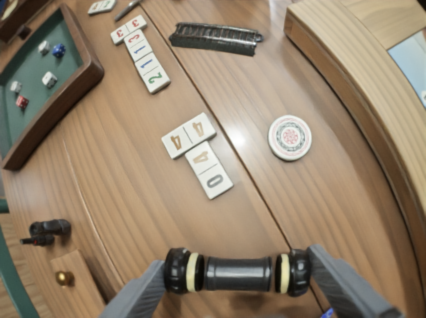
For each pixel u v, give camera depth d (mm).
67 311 230
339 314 103
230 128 226
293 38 218
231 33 232
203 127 222
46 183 256
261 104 224
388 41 162
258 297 201
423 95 150
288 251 203
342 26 172
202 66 239
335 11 175
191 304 210
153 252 223
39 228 186
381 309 71
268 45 231
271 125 212
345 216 197
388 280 176
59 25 290
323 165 207
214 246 214
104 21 277
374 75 162
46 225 198
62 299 233
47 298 238
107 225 234
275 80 225
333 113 211
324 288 135
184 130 225
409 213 166
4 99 291
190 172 227
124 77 254
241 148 222
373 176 197
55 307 234
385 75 160
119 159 241
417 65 154
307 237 201
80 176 247
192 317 207
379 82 161
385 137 164
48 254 244
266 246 207
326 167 207
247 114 225
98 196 240
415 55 155
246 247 210
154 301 151
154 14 262
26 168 267
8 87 296
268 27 234
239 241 211
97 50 269
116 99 252
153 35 256
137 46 249
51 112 239
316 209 203
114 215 234
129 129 243
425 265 150
